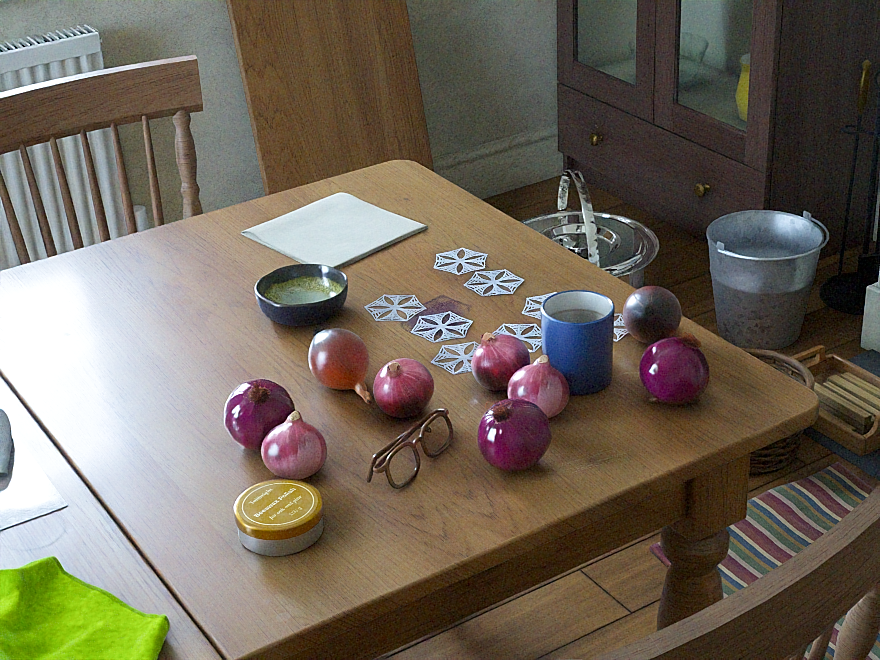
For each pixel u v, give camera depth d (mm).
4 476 1632
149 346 1875
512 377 1673
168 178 3548
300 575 1461
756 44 3337
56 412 1746
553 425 1676
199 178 3593
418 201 2225
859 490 2811
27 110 2306
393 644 1541
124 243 2142
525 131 4082
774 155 3429
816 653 1328
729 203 3577
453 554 1479
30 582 1447
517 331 1865
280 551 1485
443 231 2131
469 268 2019
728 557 2659
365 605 1420
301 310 1864
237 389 1642
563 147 4101
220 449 1663
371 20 3574
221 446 1668
